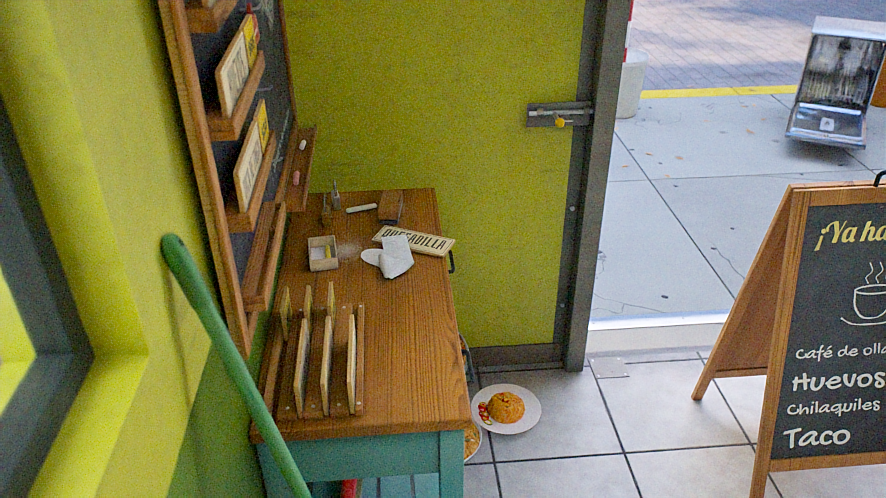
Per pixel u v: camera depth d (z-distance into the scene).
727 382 2.461
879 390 1.926
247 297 1.082
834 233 1.758
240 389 0.938
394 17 1.867
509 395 2.338
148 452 0.745
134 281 0.731
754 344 2.196
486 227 2.236
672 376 2.488
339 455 1.287
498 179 2.149
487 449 2.217
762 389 2.431
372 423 1.224
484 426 2.273
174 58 0.845
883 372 1.908
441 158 2.096
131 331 0.746
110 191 0.681
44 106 0.612
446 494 1.353
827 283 1.803
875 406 1.943
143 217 0.767
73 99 0.611
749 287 1.986
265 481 1.291
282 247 1.699
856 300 1.827
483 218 2.218
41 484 0.621
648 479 2.117
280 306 1.504
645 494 2.072
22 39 0.581
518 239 2.270
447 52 1.929
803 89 4.309
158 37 0.850
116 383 0.726
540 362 2.548
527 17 1.897
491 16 1.887
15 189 0.617
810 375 1.892
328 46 1.893
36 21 0.575
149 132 0.800
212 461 0.986
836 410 1.937
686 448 2.216
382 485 1.836
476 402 2.367
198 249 0.975
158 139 0.830
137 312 0.734
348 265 1.633
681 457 2.186
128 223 0.722
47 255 0.667
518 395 2.401
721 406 2.366
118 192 0.700
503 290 2.373
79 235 0.681
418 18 1.874
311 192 2.119
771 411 1.913
